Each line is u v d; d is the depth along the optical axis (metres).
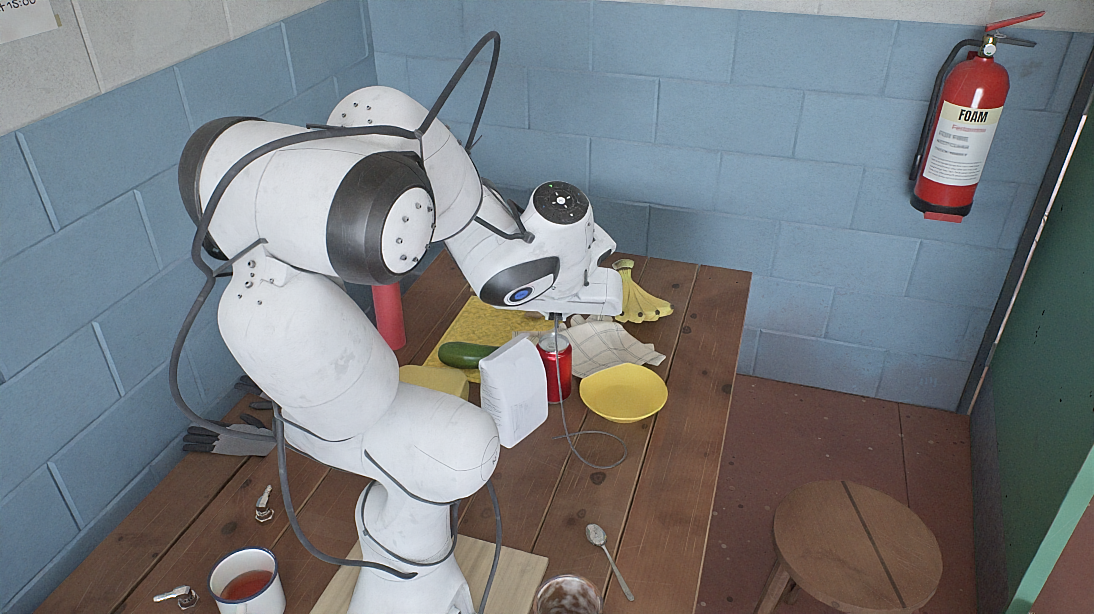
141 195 1.624
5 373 1.392
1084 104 1.943
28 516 1.484
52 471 1.526
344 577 1.097
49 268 1.442
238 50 1.839
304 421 0.708
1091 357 1.520
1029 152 2.043
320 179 0.567
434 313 1.670
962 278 2.277
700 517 1.202
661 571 1.119
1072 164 1.977
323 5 2.139
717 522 2.146
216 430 0.777
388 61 2.448
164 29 1.613
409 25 2.362
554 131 2.411
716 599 1.942
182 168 0.614
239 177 0.586
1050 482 1.589
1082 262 1.713
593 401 1.416
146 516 1.589
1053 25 1.877
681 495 1.239
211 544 1.159
